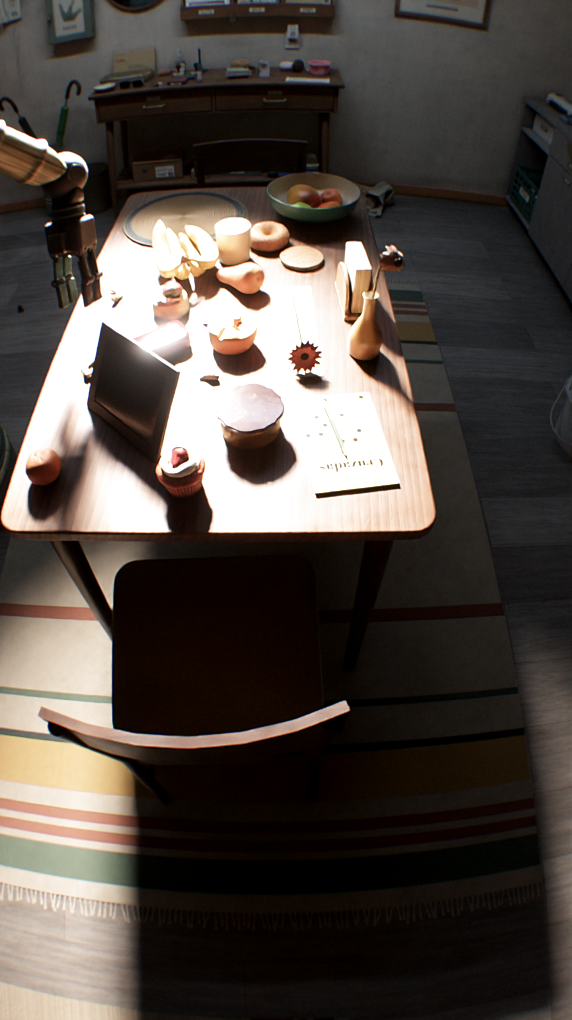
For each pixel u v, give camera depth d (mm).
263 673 1020
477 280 2633
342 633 1562
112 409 959
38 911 1045
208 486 907
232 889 1141
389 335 1148
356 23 2283
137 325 1141
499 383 2191
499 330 2400
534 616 1611
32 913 1038
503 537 1770
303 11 2167
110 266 1281
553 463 1962
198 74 2226
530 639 1567
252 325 1070
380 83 2586
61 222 863
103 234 2795
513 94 2589
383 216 2978
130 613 1074
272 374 1063
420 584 1660
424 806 1284
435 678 1492
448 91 2609
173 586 1114
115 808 1238
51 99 2477
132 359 896
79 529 849
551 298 2602
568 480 1920
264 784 1308
